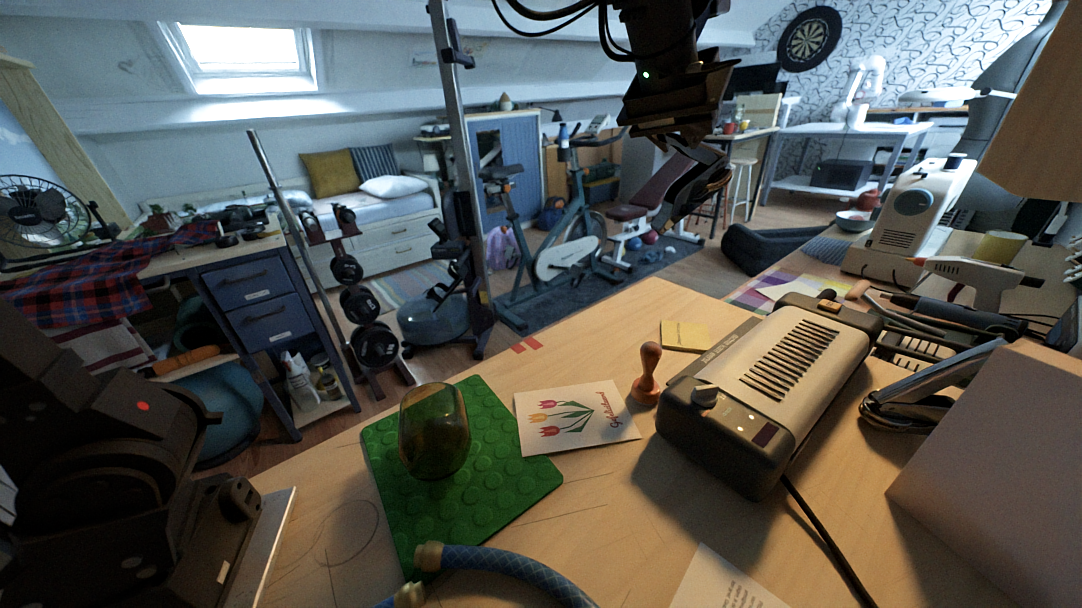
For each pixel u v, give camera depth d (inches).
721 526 12.85
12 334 7.60
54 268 42.36
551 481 14.64
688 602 10.98
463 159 62.27
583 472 15.08
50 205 44.55
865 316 18.79
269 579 12.22
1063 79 13.35
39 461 8.26
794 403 14.15
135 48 76.84
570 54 142.27
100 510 8.50
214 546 11.54
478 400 18.97
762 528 12.70
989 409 10.22
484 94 141.25
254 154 117.76
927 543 11.95
